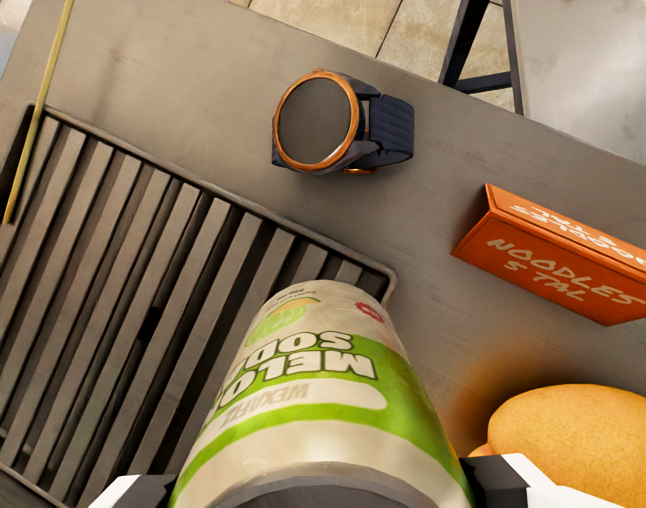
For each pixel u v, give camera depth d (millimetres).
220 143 257
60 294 274
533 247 185
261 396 84
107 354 267
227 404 90
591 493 156
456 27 674
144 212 244
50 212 255
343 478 65
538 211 204
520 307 225
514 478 84
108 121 272
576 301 208
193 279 238
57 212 257
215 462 75
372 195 240
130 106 269
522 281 217
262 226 248
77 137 252
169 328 241
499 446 184
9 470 260
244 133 254
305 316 124
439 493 72
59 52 278
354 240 242
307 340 106
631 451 158
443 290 233
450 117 232
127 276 246
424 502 66
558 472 162
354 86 177
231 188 256
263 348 111
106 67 272
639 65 381
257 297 231
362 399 80
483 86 914
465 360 231
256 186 253
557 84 394
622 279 174
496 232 189
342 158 179
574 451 163
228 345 234
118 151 266
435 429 85
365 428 74
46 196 256
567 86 392
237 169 255
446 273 233
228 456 74
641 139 381
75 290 252
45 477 266
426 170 234
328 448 70
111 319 252
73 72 276
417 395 95
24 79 283
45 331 276
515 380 226
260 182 253
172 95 263
